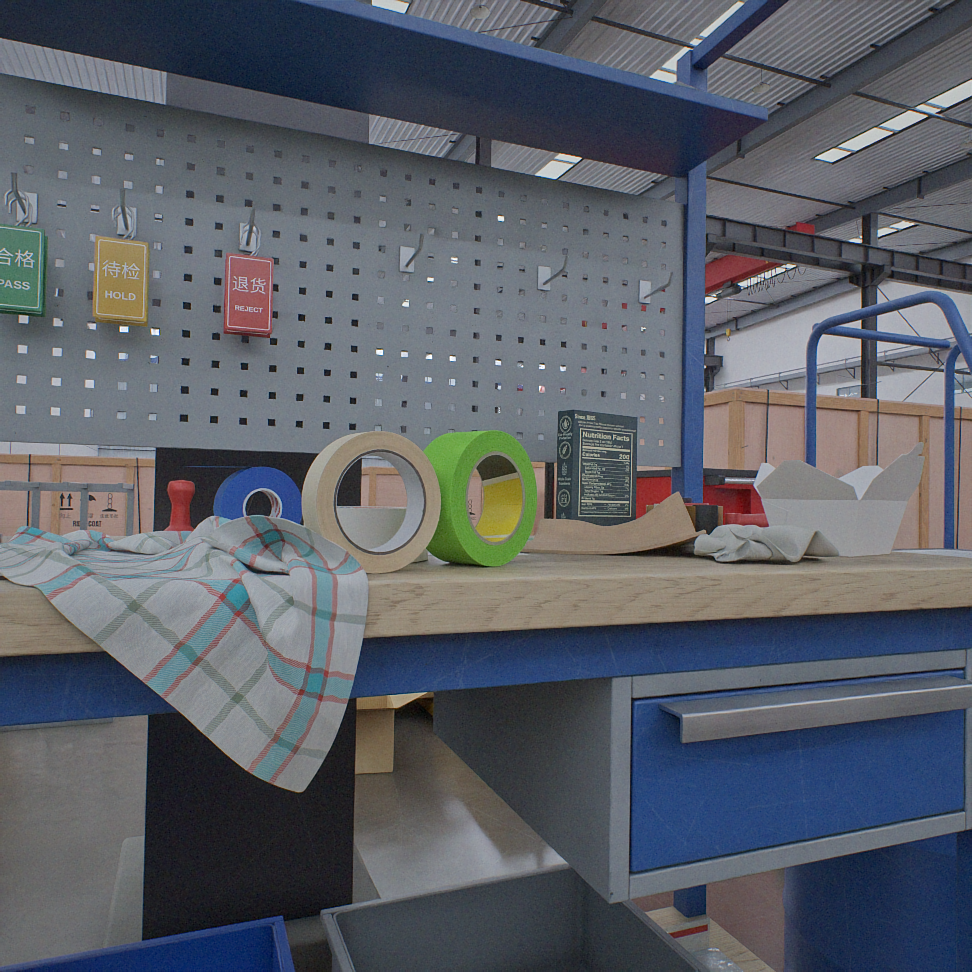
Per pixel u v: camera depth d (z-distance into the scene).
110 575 0.517
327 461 0.548
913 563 0.772
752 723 0.643
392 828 1.941
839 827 0.721
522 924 1.078
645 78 1.039
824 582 0.673
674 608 0.614
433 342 1.137
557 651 0.612
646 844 0.642
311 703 0.484
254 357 1.041
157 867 1.209
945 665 0.777
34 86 0.949
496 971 1.062
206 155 1.022
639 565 0.689
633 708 0.641
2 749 2.480
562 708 0.714
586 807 0.667
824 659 0.715
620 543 0.963
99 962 0.879
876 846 0.738
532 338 1.197
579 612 0.582
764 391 3.997
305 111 1.314
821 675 0.716
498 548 0.655
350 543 0.558
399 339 1.117
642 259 1.275
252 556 0.535
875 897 1.038
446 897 1.035
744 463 3.942
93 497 6.144
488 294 1.171
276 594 0.491
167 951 0.906
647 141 1.188
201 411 1.015
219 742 0.485
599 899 1.069
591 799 0.659
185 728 1.227
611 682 0.634
